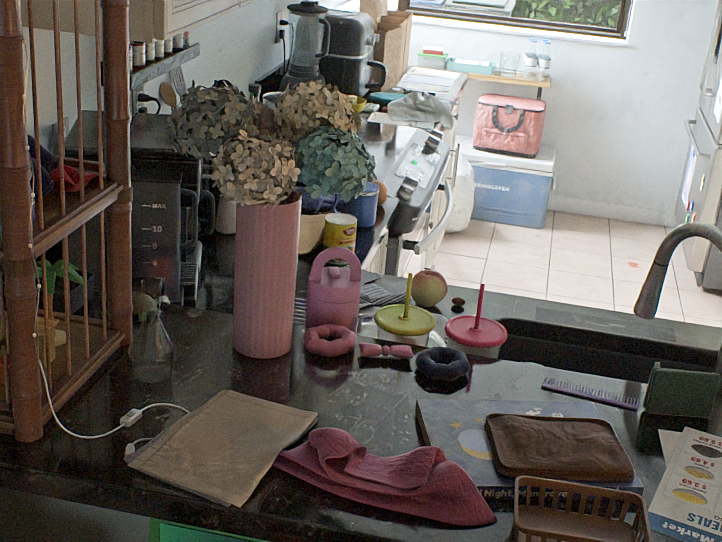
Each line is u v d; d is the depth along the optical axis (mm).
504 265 4874
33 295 1263
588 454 1350
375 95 3848
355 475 1288
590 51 5333
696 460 1423
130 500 1268
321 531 1225
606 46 5308
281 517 1233
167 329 1664
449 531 1234
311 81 1551
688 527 1279
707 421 1532
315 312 1719
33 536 1810
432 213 4104
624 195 5584
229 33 3258
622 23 5386
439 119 3671
